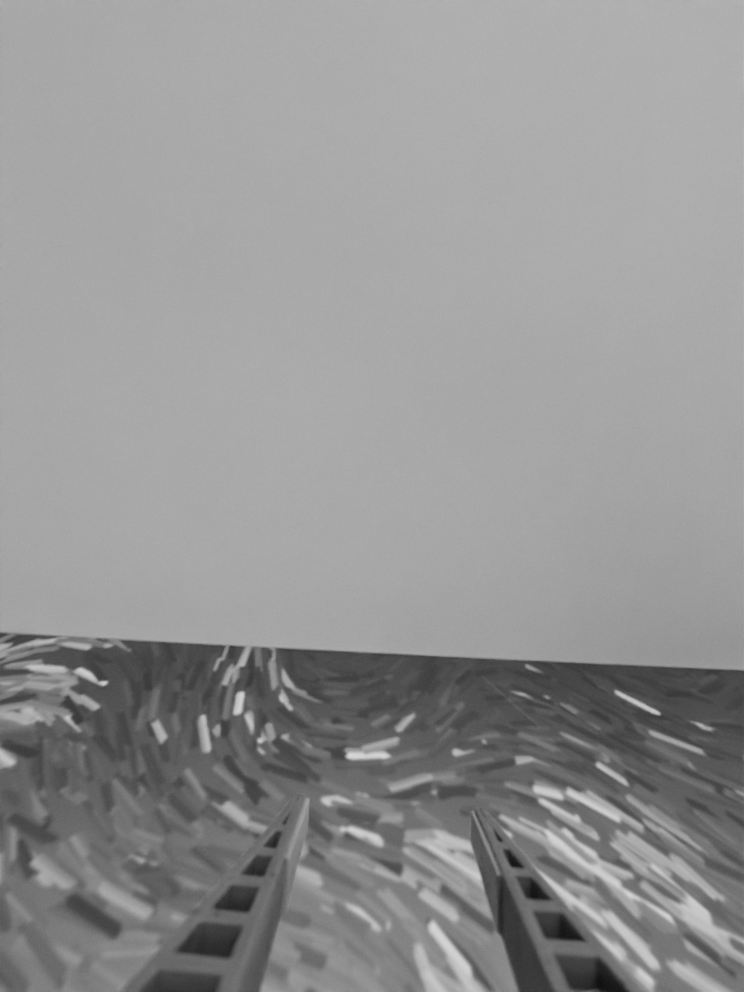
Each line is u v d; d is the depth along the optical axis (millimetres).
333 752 463
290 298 409
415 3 324
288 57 336
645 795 451
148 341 422
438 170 370
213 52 333
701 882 382
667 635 605
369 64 339
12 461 470
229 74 339
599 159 369
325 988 301
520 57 339
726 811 443
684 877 384
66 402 445
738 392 460
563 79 346
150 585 544
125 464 475
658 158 370
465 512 512
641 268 406
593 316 423
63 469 476
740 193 382
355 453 477
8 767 416
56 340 419
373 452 477
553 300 416
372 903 348
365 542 526
